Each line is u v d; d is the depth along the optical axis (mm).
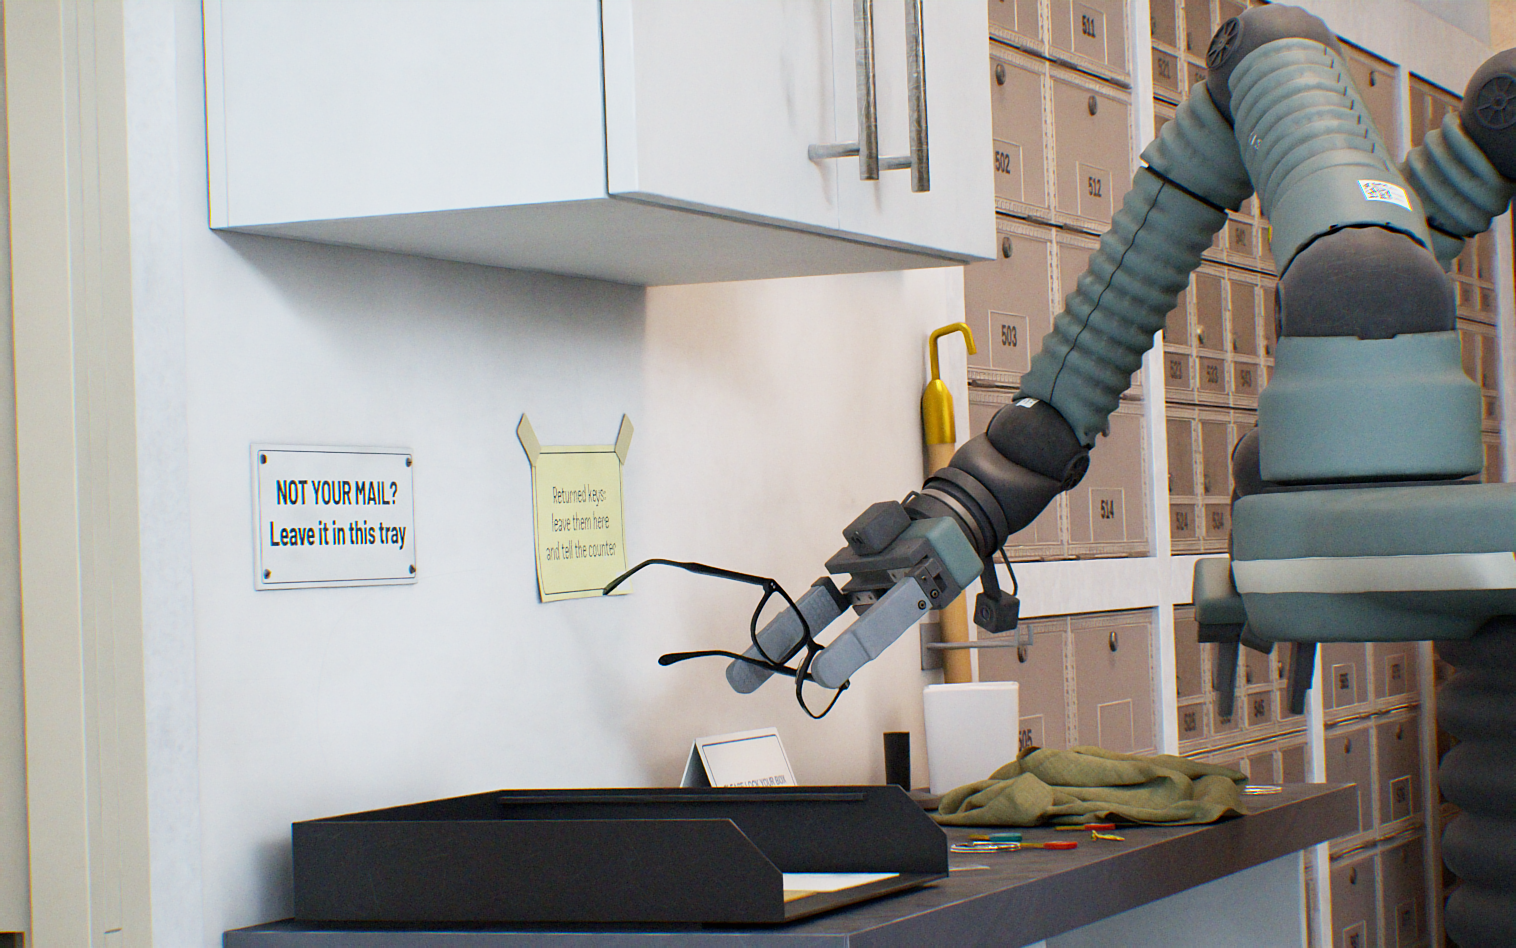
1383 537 2124
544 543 2534
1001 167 3511
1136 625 3855
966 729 3052
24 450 1996
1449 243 2626
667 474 2733
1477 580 2084
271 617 2188
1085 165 3761
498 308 2486
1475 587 2089
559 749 2543
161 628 2062
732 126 2171
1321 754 4526
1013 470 2595
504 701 2468
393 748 2321
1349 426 2227
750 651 2569
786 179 2246
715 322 2830
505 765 2465
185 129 2123
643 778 2670
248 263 2182
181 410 2091
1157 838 2552
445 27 2085
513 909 2073
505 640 2474
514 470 2498
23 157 1998
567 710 2558
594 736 2596
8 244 2019
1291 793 2960
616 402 2655
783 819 2300
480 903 2081
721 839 2026
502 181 2070
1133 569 3825
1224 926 3081
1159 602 3909
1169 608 3941
